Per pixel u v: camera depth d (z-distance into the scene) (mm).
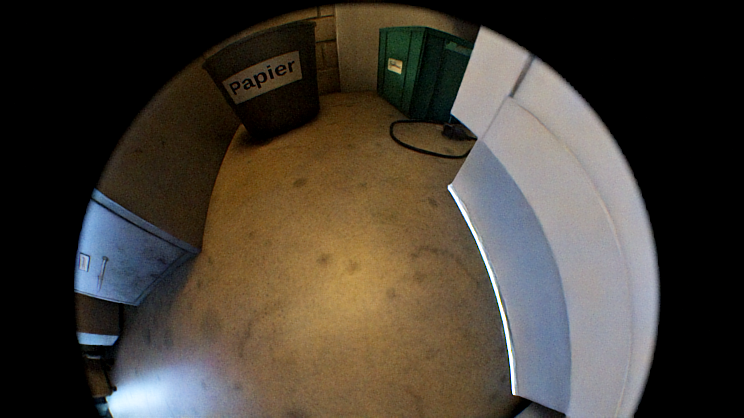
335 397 204
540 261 132
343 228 240
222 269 230
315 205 247
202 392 194
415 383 208
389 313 222
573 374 60
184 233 185
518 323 189
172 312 216
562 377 103
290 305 222
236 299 223
